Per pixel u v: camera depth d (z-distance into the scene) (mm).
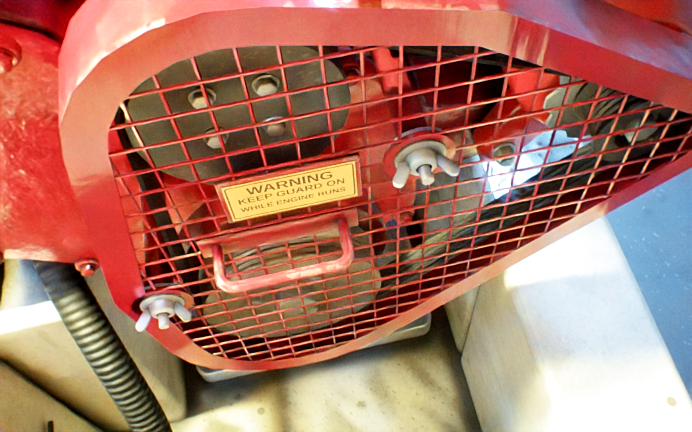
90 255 711
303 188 457
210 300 609
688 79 443
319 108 422
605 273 781
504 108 583
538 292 775
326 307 680
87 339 760
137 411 799
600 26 415
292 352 705
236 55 350
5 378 819
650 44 440
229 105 378
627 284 773
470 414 1147
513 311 785
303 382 1190
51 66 493
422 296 690
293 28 341
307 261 585
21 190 601
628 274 781
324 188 462
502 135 598
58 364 879
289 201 466
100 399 1011
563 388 722
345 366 1199
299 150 426
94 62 337
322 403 1171
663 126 518
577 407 712
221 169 453
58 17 507
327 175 450
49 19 498
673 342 1103
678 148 516
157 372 1031
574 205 600
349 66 549
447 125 613
